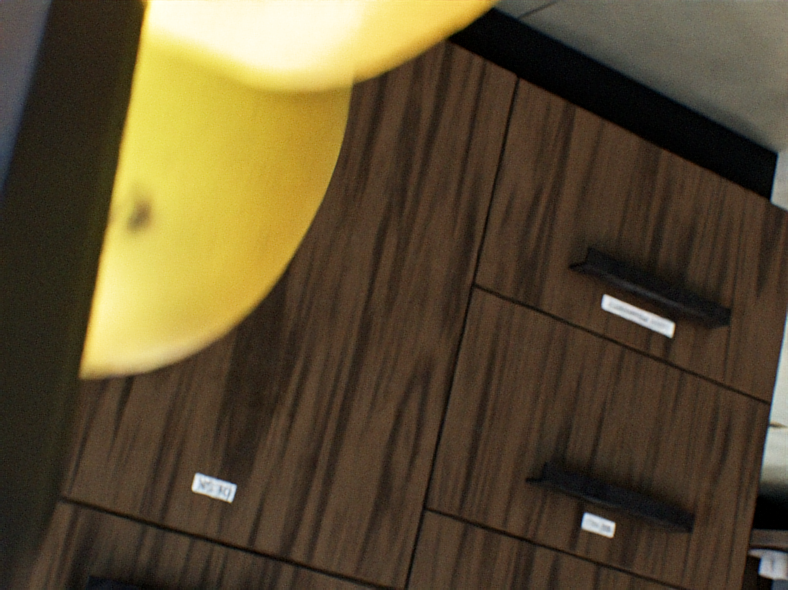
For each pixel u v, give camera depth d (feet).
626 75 6.829
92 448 5.129
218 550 5.330
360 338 5.713
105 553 5.117
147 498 5.213
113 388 5.189
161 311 0.694
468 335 5.968
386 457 5.720
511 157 6.163
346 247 5.720
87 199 0.193
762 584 15.821
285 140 0.685
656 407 6.429
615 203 6.422
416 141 5.931
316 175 0.721
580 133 6.361
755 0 5.922
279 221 0.705
